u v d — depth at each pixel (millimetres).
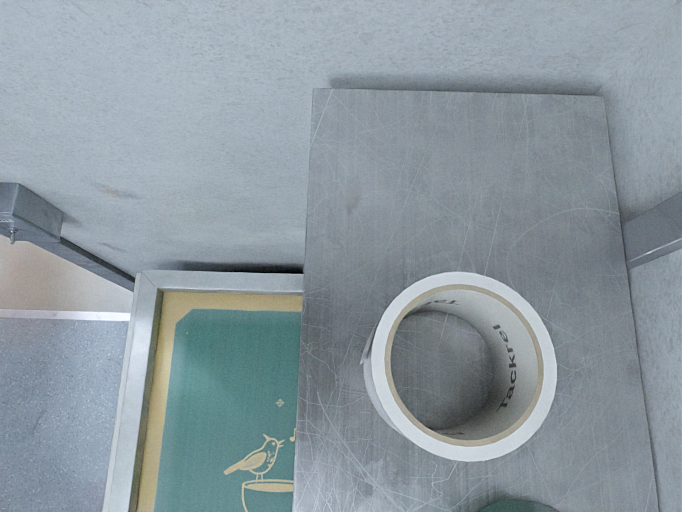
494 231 343
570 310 328
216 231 825
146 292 961
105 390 1832
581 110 369
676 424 310
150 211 739
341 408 310
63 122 493
